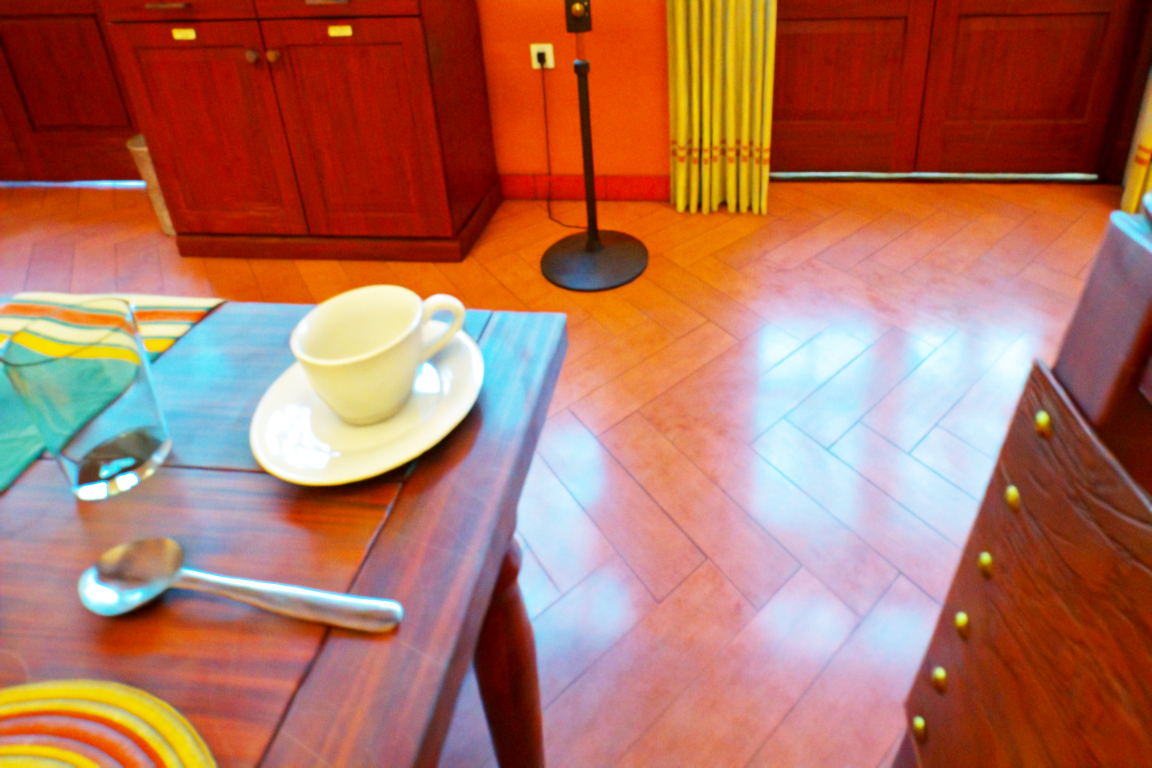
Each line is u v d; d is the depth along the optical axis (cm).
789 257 212.6
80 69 272.9
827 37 250.2
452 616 33.0
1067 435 25.2
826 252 214.6
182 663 31.4
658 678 100.5
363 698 29.7
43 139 286.8
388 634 32.3
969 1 240.0
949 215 234.8
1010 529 28.2
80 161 288.9
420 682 30.2
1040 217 230.7
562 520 126.5
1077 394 25.7
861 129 261.4
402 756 27.7
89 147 285.8
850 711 95.5
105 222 257.0
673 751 91.9
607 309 190.1
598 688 99.5
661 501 129.6
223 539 37.5
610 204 254.0
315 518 38.6
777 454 139.2
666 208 248.9
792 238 224.0
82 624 33.3
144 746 28.0
